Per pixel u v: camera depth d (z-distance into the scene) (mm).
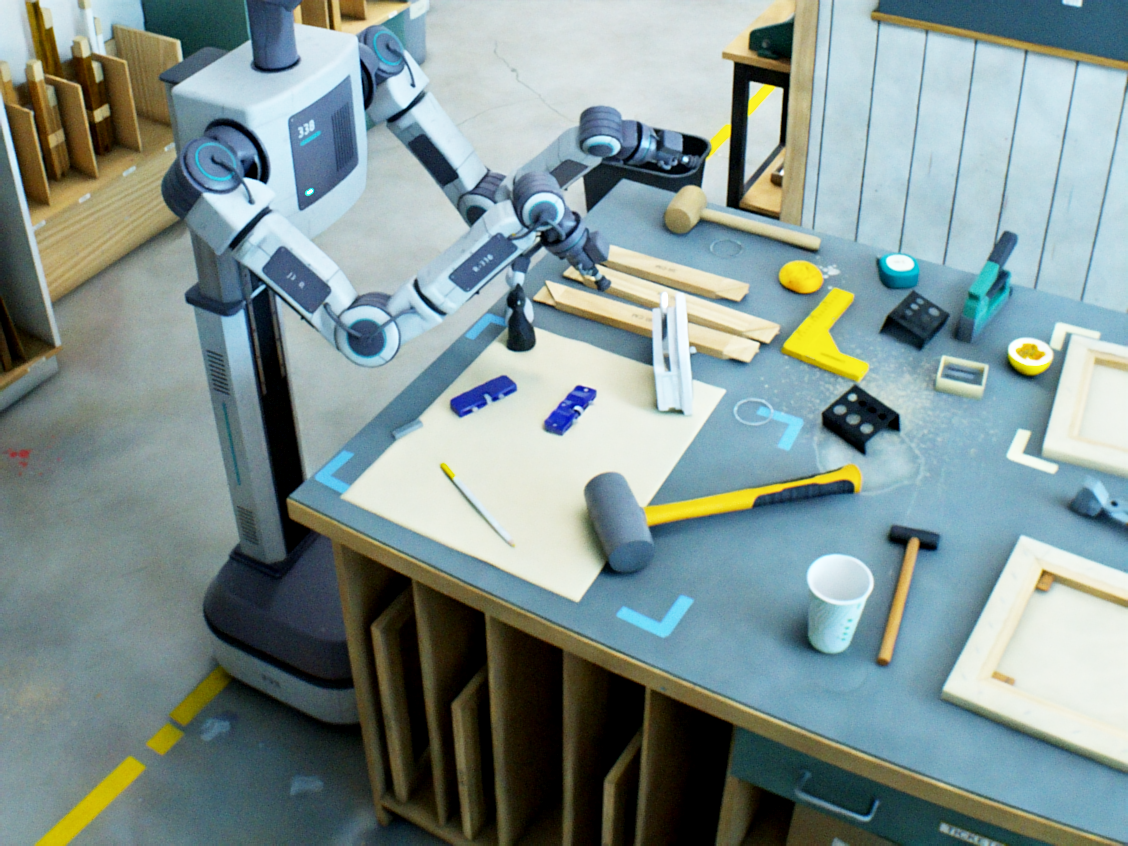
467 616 1983
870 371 1981
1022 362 1912
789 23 3402
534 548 1688
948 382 1907
